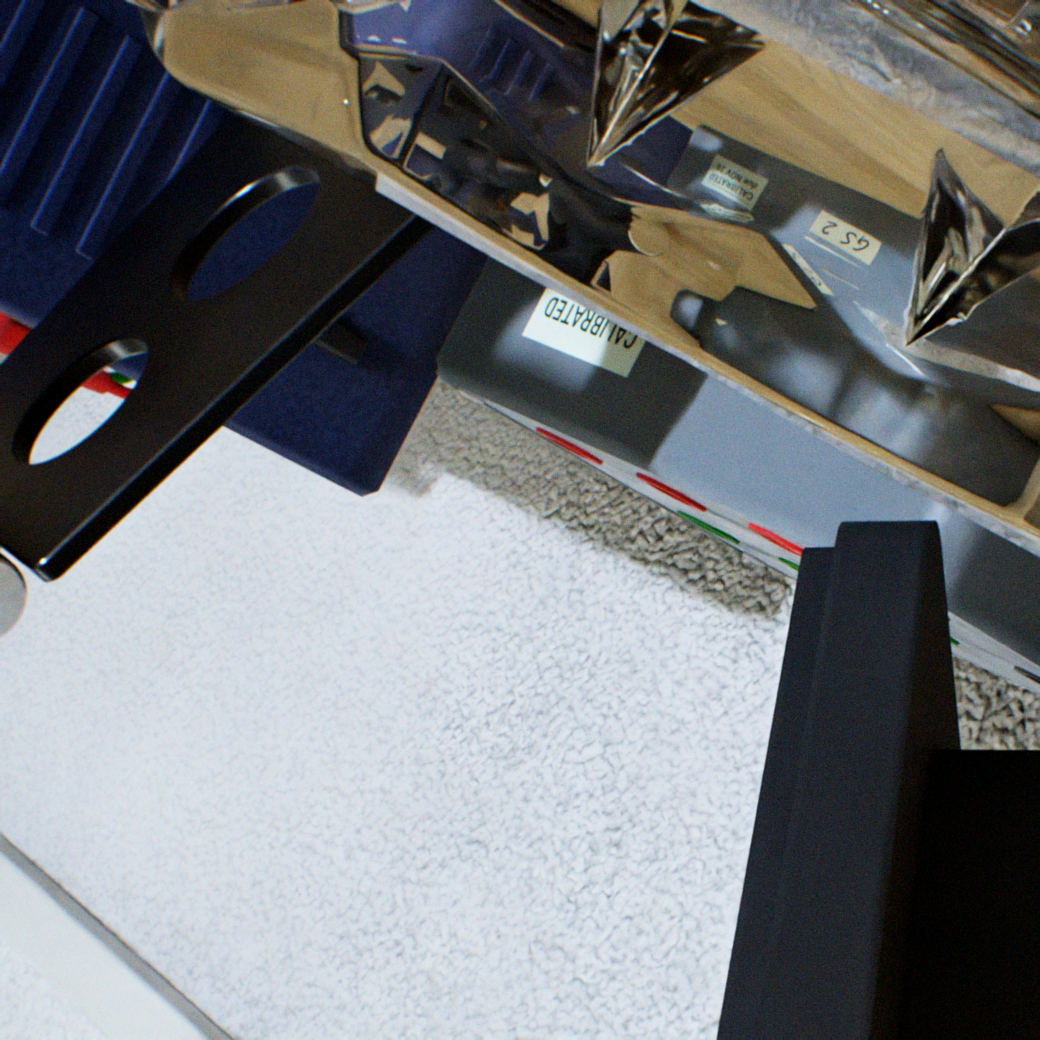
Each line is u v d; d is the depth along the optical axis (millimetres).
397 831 792
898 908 116
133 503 364
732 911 691
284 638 860
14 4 471
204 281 518
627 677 746
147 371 384
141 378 384
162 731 889
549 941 733
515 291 469
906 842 119
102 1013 834
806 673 124
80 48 481
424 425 847
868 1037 106
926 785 127
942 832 124
